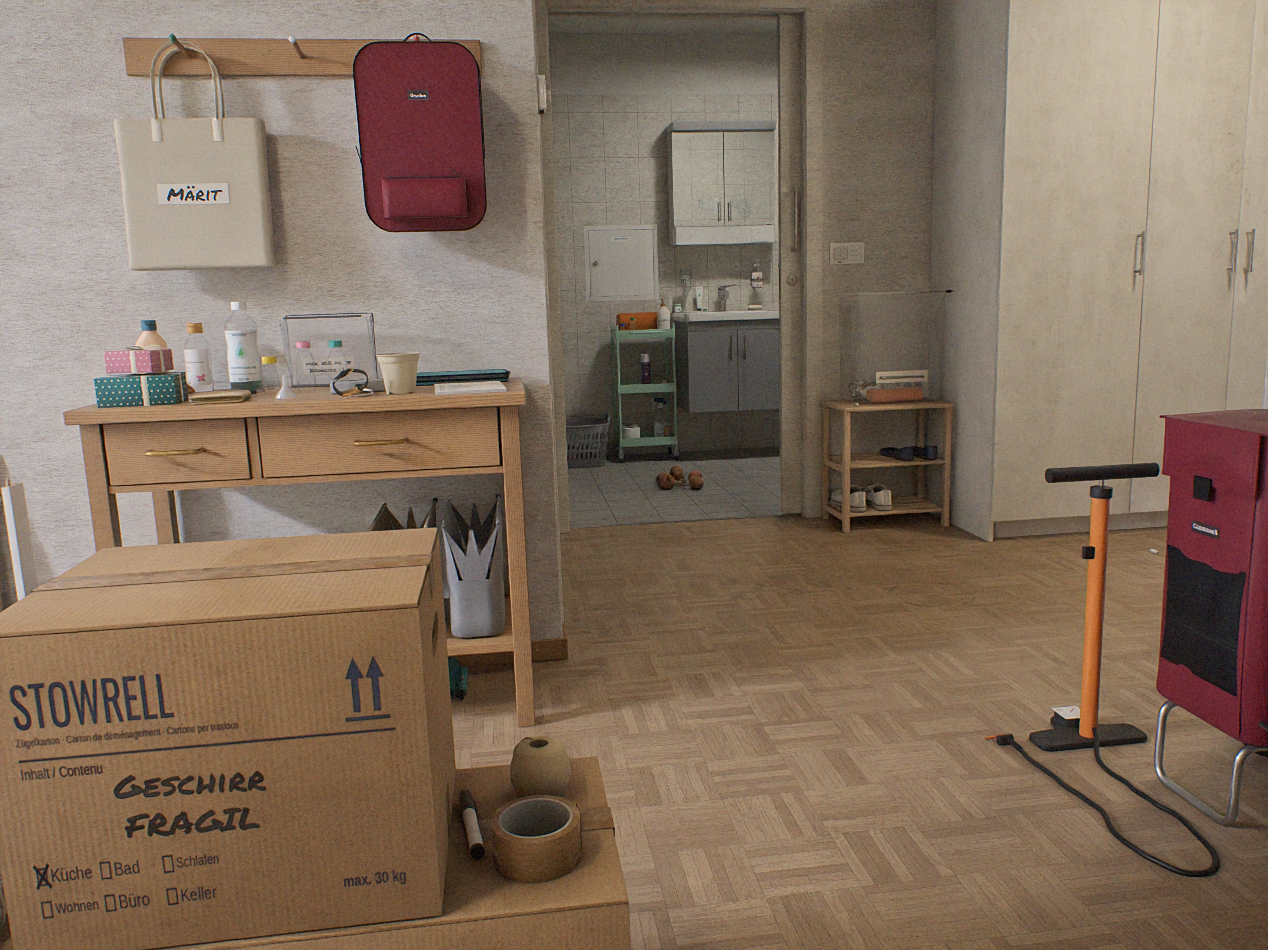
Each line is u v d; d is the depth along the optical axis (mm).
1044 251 3552
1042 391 3645
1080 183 3527
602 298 5883
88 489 2014
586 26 5476
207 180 2239
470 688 2471
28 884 933
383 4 2315
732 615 2972
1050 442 3685
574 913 1014
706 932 1498
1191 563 1768
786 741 2127
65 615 934
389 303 2433
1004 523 3792
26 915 938
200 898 959
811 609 3006
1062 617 2865
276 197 2354
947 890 1584
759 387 5656
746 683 2450
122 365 2019
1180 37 3487
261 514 2477
